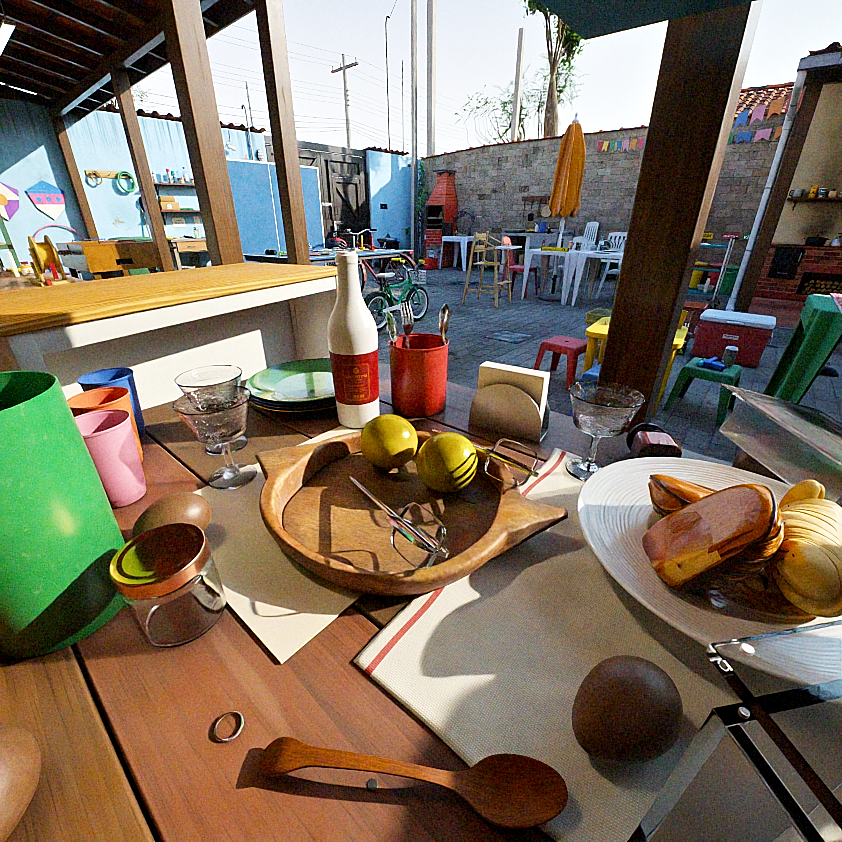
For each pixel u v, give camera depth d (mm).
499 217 9487
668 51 775
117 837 231
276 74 2393
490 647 341
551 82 8821
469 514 480
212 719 291
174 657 333
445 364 729
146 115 6113
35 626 316
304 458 534
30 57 3985
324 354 2011
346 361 638
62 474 305
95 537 338
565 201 5491
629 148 6745
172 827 236
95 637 348
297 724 289
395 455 525
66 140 5398
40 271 2120
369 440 527
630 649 337
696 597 340
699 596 341
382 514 481
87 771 260
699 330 3454
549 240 8366
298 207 2757
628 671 263
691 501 369
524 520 420
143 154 4042
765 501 308
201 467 594
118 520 488
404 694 306
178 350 1524
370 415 695
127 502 511
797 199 6091
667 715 244
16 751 231
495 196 9372
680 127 806
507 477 488
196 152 1999
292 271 1662
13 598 299
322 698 305
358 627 360
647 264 930
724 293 6671
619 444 652
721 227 6955
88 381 636
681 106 793
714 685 309
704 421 2420
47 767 261
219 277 1504
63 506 308
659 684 255
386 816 242
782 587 306
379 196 9979
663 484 394
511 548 421
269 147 7734
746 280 4794
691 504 362
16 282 2286
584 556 433
